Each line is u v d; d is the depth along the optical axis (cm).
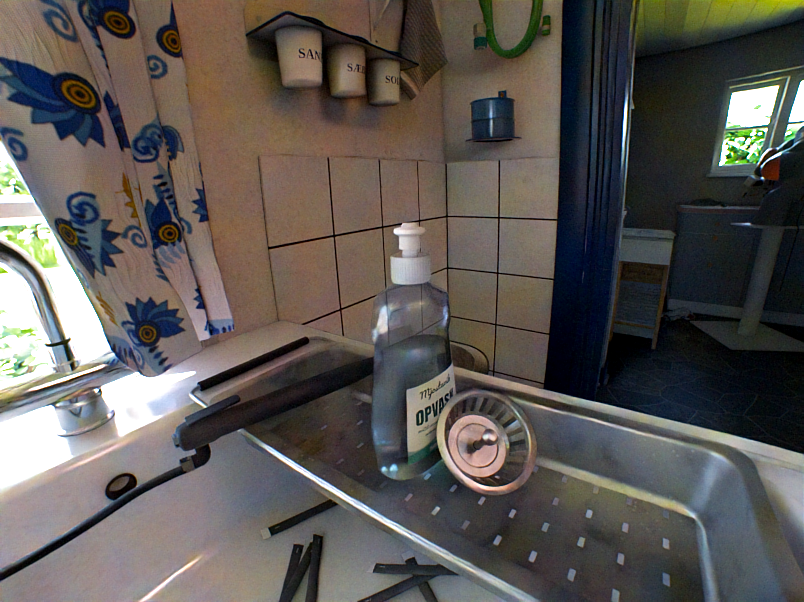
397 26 78.7
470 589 32.7
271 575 34.7
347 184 73.1
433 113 95.5
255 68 53.7
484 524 26.1
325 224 70.0
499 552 23.7
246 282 58.9
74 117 27.9
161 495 32.8
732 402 163.9
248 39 51.6
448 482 30.7
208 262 43.9
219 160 51.9
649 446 26.7
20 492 24.7
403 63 68.9
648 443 26.7
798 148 203.8
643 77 298.4
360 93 62.2
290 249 64.3
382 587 33.5
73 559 27.4
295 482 46.1
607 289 85.2
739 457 23.3
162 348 34.3
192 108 47.3
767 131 268.4
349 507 27.1
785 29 244.1
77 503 27.3
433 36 79.7
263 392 39.0
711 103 275.9
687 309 277.3
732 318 268.6
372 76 67.0
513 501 28.1
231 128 52.5
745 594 17.6
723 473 23.3
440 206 103.2
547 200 88.7
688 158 295.3
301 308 68.2
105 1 31.9
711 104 276.1
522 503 27.8
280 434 38.0
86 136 28.8
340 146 71.0
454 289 111.7
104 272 30.5
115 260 31.3
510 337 104.7
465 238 105.1
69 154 27.9
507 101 79.9
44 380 28.8
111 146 30.8
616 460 28.3
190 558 35.0
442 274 109.4
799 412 153.4
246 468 40.6
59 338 29.5
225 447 38.3
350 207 74.8
